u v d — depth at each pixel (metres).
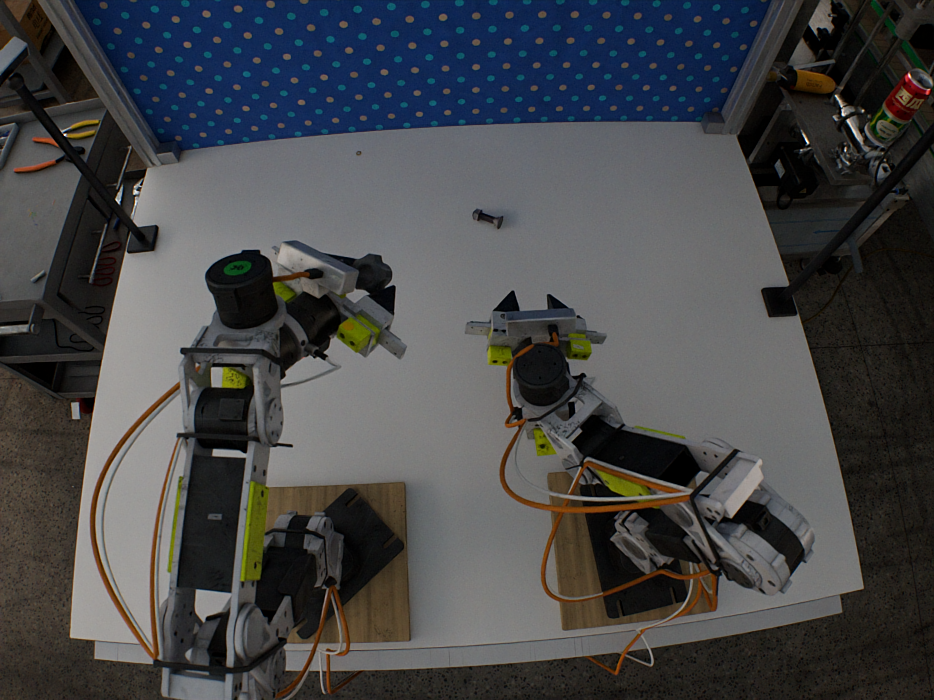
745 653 1.516
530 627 0.825
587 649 0.813
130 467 0.920
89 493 0.900
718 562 0.506
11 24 1.886
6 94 2.261
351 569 0.779
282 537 0.685
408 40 1.001
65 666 1.482
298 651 0.812
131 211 1.598
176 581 0.436
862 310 1.968
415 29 0.979
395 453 0.934
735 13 0.952
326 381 0.984
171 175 1.175
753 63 1.025
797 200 1.563
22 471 1.730
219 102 1.091
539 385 0.644
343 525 0.861
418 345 1.010
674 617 0.764
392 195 1.141
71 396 1.682
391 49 1.017
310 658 0.663
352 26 0.961
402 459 0.930
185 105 1.084
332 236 1.103
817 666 1.487
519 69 1.081
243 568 0.442
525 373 0.656
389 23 0.963
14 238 1.201
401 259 1.080
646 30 0.997
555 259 1.079
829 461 0.919
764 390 0.973
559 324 0.730
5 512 1.670
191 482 0.468
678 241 1.097
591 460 0.630
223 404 0.473
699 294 1.050
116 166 1.380
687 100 1.167
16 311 1.201
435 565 0.863
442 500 0.903
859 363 1.882
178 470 0.920
